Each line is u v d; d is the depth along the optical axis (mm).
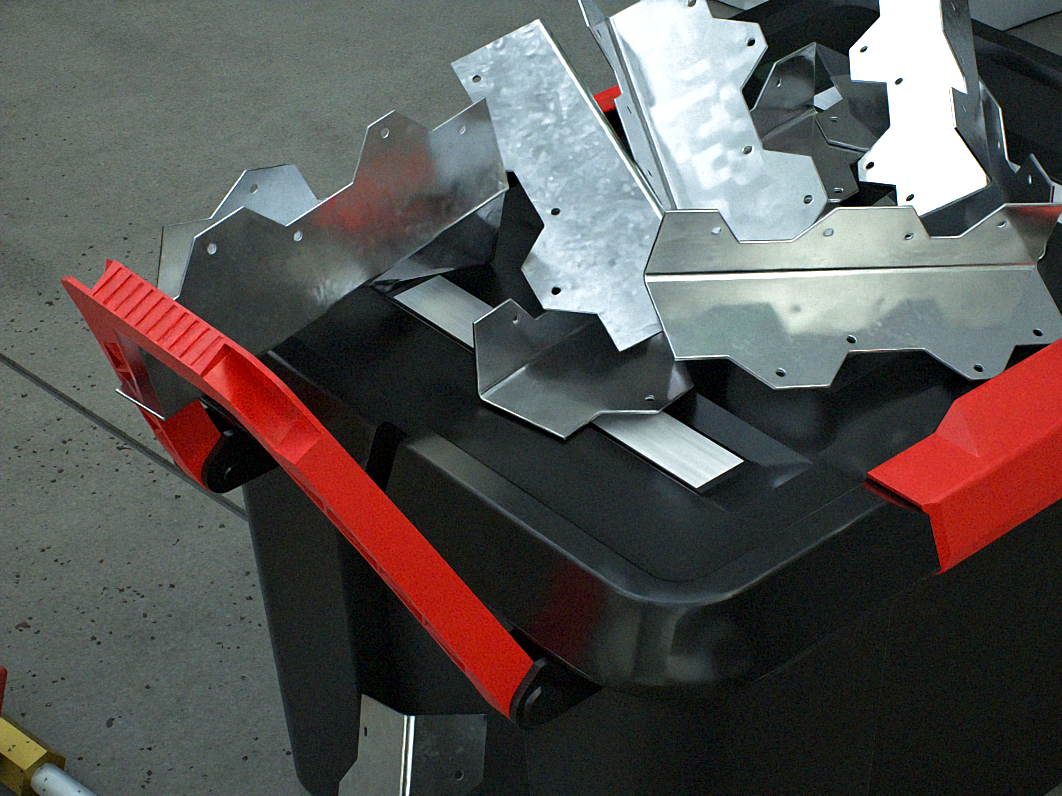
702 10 1172
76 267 1709
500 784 1162
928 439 1047
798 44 1315
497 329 1062
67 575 1447
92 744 1334
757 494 1015
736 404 1063
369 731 1118
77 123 1867
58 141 1847
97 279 1696
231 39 1965
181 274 1037
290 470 932
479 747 1102
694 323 1049
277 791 1301
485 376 1067
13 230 1750
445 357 1098
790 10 1335
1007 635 1162
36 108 1888
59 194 1787
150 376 996
